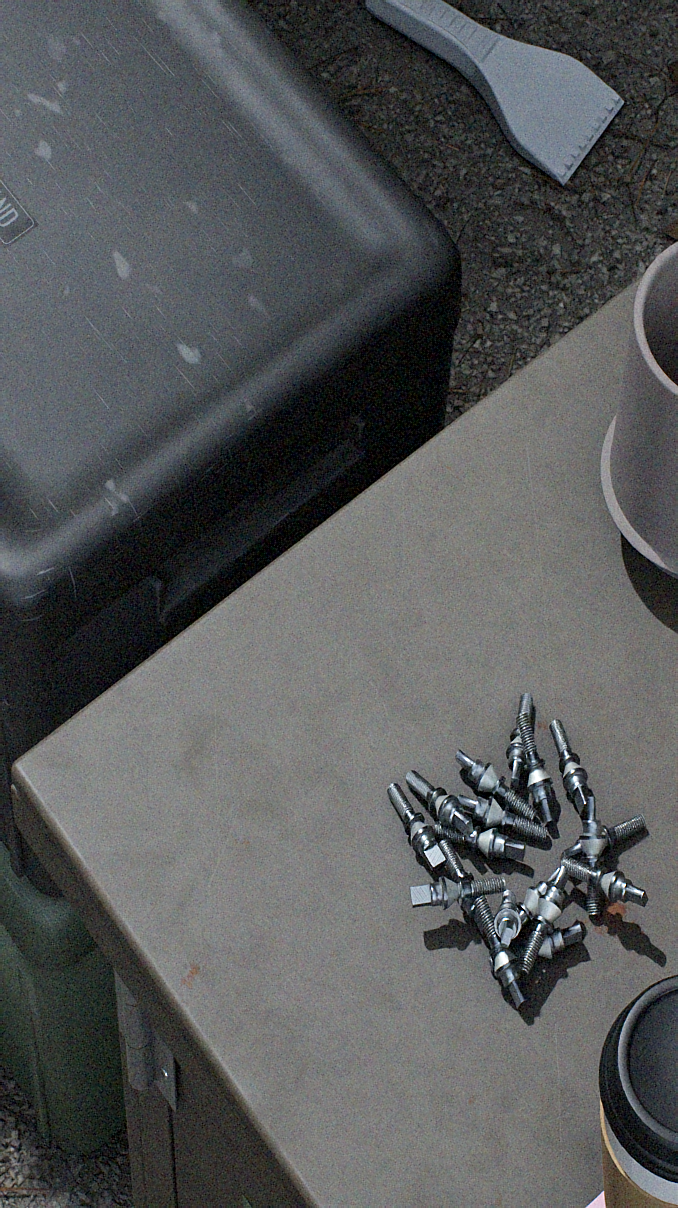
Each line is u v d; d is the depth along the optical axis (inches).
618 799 50.12
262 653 51.43
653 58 108.81
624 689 51.14
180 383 71.89
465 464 53.33
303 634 51.62
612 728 50.77
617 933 48.94
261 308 72.98
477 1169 46.97
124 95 76.15
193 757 50.45
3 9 77.49
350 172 74.81
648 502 50.66
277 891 49.26
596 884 48.54
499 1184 46.85
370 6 109.22
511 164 106.43
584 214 105.37
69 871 50.09
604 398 54.04
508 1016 48.22
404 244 73.74
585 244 104.66
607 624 51.76
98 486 70.39
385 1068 47.77
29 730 72.79
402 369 74.20
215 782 50.22
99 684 73.16
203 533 72.37
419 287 73.20
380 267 73.60
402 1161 47.02
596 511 52.87
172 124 75.71
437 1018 48.19
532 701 50.82
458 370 102.12
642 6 109.99
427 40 108.28
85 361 72.18
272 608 51.87
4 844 79.31
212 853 49.59
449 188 105.89
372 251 73.83
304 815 49.94
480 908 48.40
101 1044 84.40
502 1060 47.85
